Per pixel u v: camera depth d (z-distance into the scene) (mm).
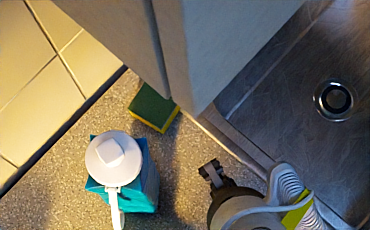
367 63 1048
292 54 1043
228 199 530
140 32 231
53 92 733
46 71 684
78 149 818
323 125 1024
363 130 1027
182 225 809
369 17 1063
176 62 234
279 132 1017
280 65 1038
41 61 659
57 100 757
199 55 227
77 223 800
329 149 1017
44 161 812
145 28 222
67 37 668
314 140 1018
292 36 1015
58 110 779
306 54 1044
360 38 1056
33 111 726
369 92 1039
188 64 226
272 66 1035
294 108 1026
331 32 1054
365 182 1011
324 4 1041
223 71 272
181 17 190
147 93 802
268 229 387
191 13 191
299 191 509
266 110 1022
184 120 834
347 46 1051
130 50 265
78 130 822
